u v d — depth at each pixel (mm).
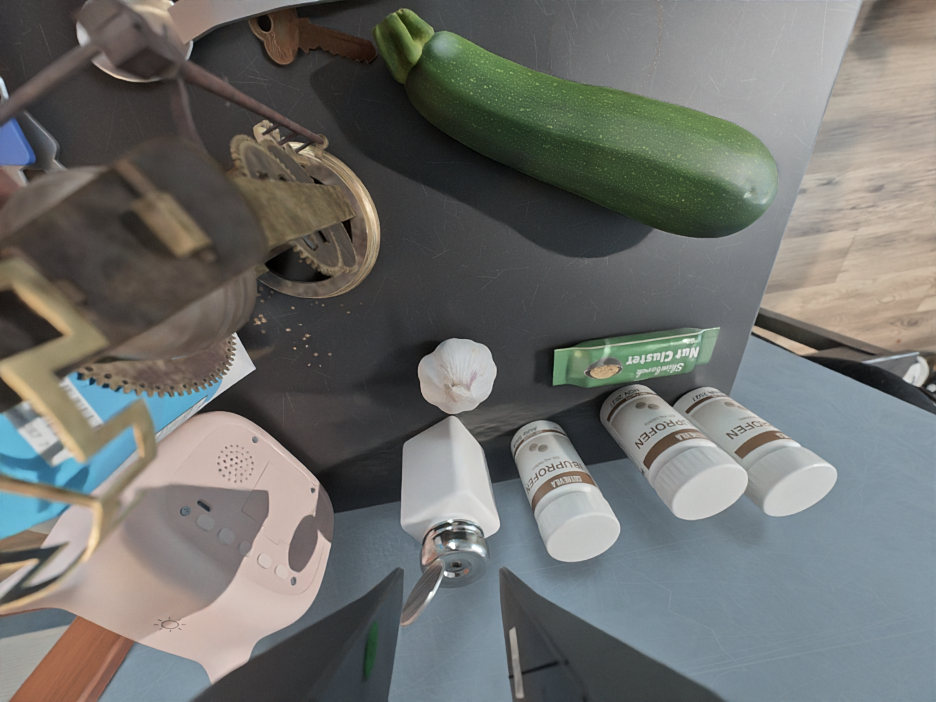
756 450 211
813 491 203
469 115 136
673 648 205
